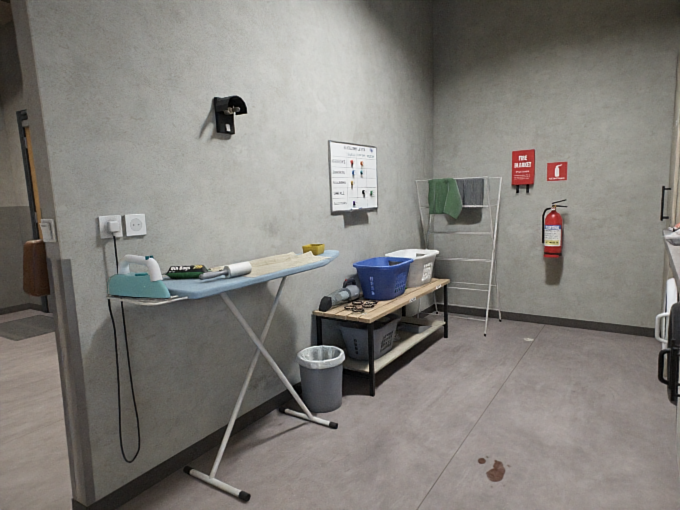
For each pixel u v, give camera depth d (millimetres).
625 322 3650
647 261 3519
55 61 1556
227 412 2264
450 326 3999
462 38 4055
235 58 2213
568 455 2043
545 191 3840
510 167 3968
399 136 3721
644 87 3396
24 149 4847
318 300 2868
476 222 4190
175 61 1937
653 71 3357
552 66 3699
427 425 2328
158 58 1871
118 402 1707
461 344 3524
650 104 3389
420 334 3356
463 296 4350
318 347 2676
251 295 2367
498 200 3873
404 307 3854
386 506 1746
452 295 4410
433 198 3815
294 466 2019
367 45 3238
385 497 1796
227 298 1864
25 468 2111
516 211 3987
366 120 3270
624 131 3493
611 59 3483
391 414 2453
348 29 3026
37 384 3073
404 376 2949
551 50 3690
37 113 1542
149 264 1526
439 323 3618
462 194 4100
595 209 3660
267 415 2493
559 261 3851
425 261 3407
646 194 3468
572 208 3747
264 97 2389
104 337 1729
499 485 1850
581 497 1772
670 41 3288
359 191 3207
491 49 3934
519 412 2436
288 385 2220
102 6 1679
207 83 2079
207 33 2070
